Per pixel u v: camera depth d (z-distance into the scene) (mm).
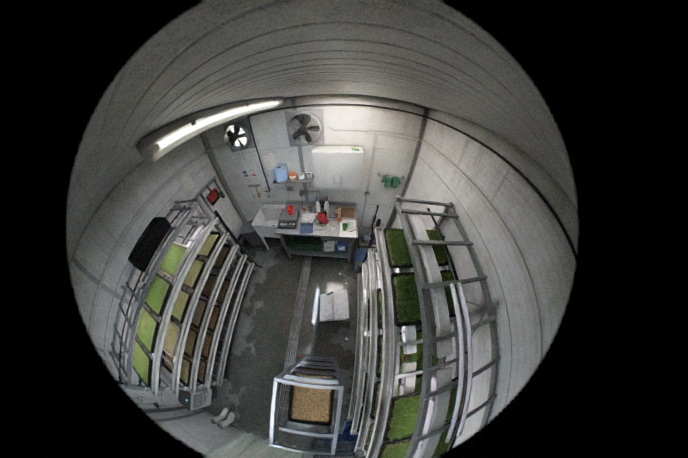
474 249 715
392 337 750
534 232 201
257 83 245
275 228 2301
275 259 2833
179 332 802
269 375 1410
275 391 525
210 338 1248
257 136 1665
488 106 100
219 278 1628
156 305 672
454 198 971
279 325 1990
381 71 183
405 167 1783
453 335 386
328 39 70
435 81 138
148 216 940
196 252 1209
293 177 1986
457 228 870
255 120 1482
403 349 827
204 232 1392
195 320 1149
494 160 456
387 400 444
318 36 62
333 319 1713
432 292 584
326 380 725
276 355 1652
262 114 1423
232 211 2711
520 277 265
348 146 1682
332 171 1742
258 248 3026
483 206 630
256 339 1806
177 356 639
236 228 2883
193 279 1220
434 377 554
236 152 1853
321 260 2780
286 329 1949
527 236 252
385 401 441
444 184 1105
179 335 802
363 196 2299
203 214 1863
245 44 51
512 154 288
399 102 1142
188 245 1243
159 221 967
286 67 163
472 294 648
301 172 2086
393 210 1111
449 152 948
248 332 1874
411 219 922
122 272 518
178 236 1306
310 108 1365
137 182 714
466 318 403
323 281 2495
